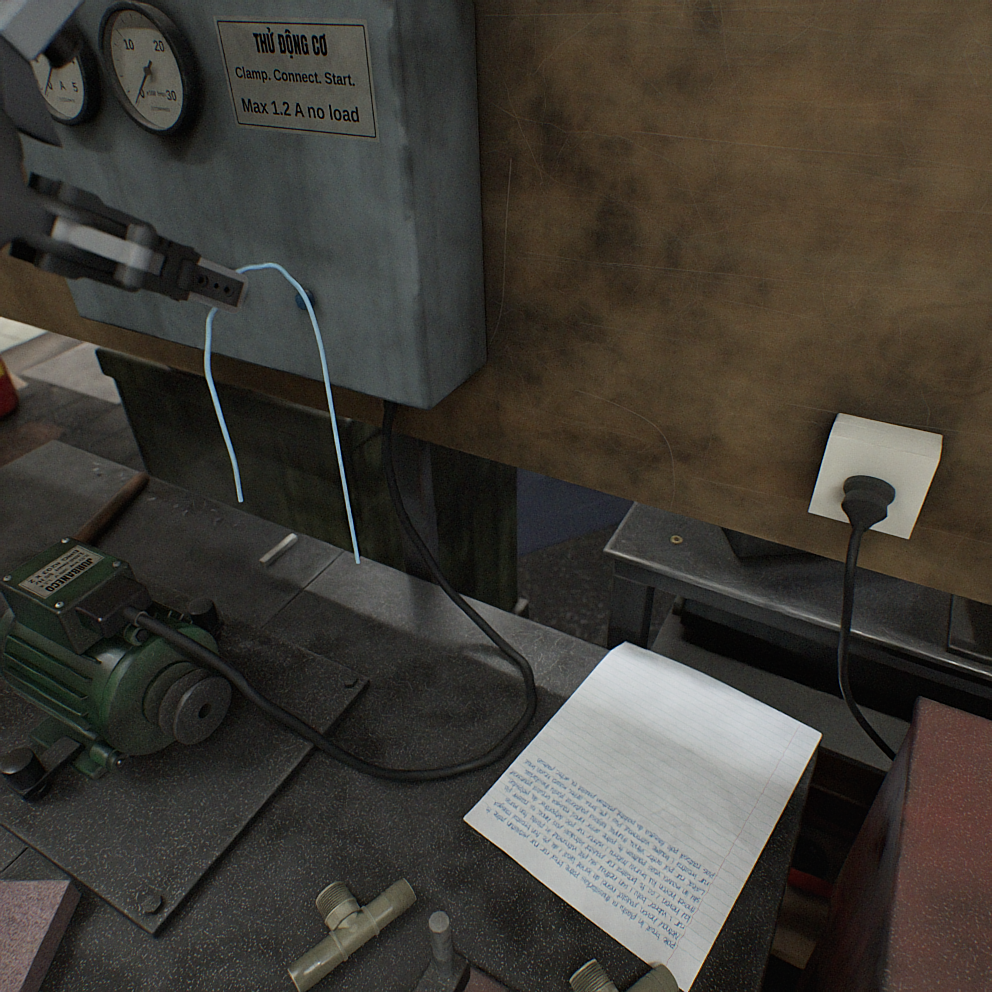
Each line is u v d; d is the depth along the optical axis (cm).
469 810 66.8
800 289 52.4
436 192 54.1
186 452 126.7
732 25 46.1
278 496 120.3
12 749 71.5
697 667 92.8
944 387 51.3
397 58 46.8
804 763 69.7
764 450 60.4
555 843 64.0
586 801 67.1
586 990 53.1
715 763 69.9
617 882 61.4
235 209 60.0
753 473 62.0
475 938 58.2
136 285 31.7
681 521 84.6
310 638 83.7
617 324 60.8
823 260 50.7
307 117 52.0
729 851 63.2
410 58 47.7
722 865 62.3
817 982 62.3
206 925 59.5
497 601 171.3
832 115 46.1
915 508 53.2
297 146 53.8
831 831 122.4
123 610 62.2
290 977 56.3
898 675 84.7
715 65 47.7
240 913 60.1
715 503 65.4
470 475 141.4
